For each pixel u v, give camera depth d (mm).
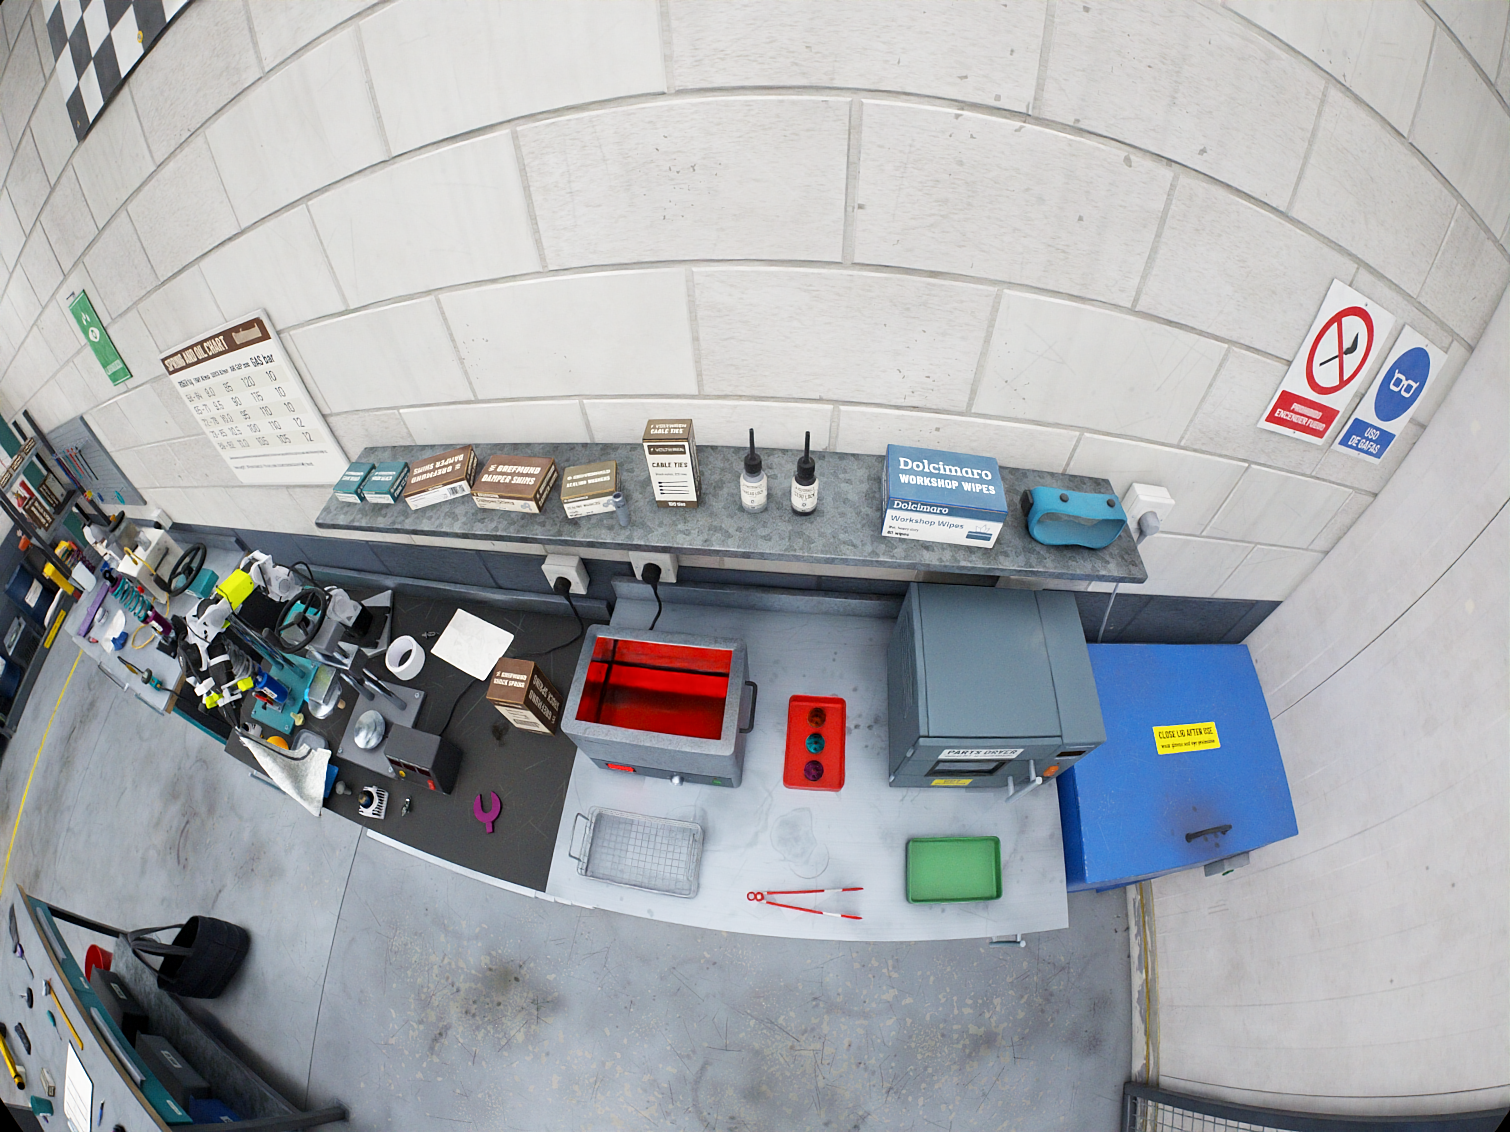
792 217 531
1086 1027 1104
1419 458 488
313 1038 994
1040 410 683
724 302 624
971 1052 1127
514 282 615
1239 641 1092
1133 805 787
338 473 923
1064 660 751
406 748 913
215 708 1115
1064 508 616
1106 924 1313
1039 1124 924
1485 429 306
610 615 1210
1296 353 492
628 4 352
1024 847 784
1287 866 731
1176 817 755
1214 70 282
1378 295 364
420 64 374
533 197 521
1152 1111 787
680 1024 1241
